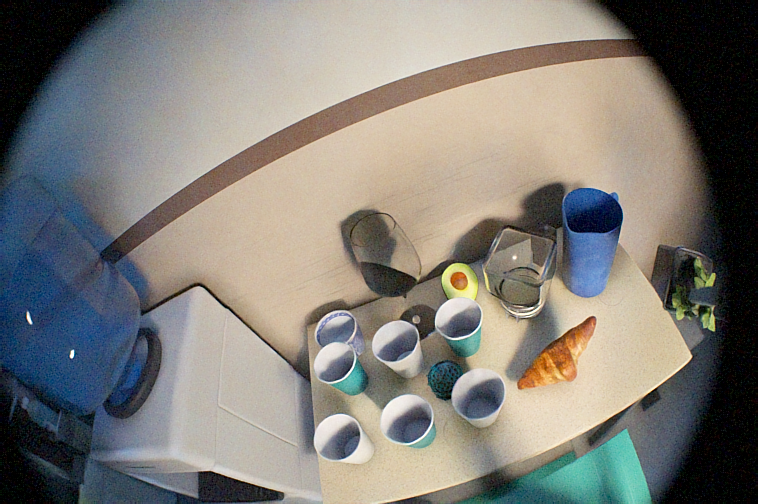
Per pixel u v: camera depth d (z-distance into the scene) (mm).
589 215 492
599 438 792
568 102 433
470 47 372
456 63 392
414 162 510
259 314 716
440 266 683
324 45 361
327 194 534
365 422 563
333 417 500
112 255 540
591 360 454
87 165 401
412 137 478
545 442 416
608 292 504
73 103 316
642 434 793
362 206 559
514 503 398
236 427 526
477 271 662
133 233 518
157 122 391
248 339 682
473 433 477
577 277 495
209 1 280
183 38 310
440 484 446
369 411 574
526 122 465
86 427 773
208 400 490
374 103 432
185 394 448
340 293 702
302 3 310
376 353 545
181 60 334
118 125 374
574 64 377
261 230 565
